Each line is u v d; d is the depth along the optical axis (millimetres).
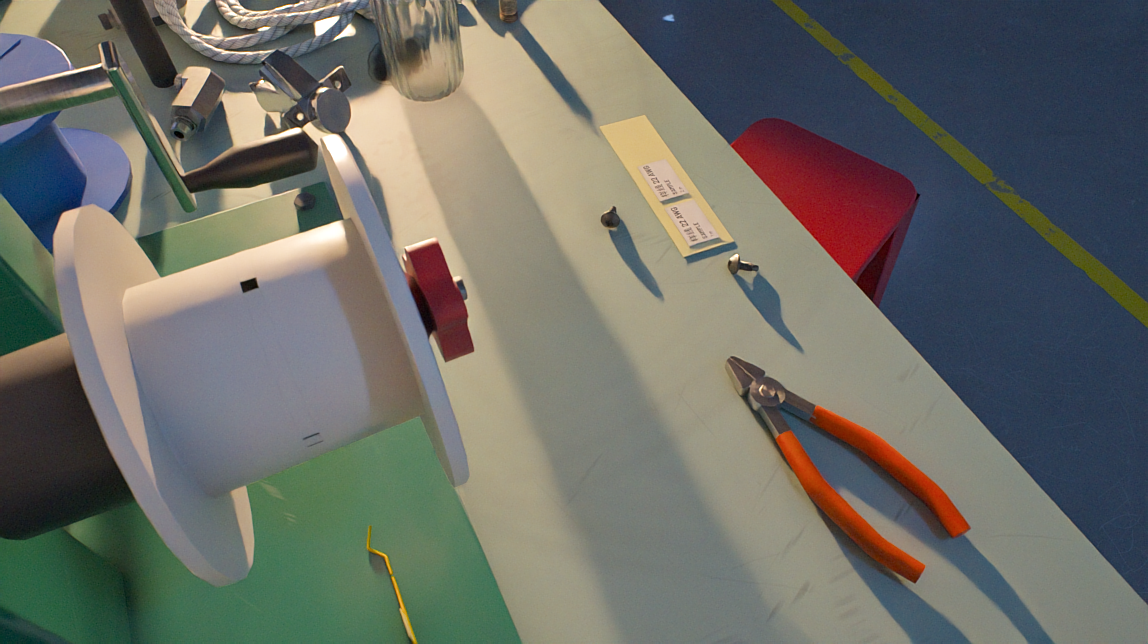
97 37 691
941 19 2119
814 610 394
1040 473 1311
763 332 498
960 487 434
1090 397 1400
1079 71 1980
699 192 573
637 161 594
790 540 416
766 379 466
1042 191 1718
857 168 1089
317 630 376
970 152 1794
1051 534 418
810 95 1920
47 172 533
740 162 595
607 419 460
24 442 234
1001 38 2066
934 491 418
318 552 399
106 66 364
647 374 479
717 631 388
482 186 578
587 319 504
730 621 391
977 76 1967
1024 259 1598
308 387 250
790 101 1906
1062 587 401
